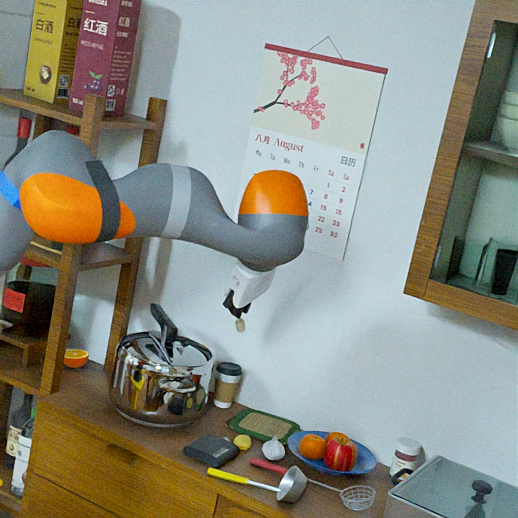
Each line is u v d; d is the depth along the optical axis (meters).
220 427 2.408
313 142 2.402
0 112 2.766
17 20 2.725
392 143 2.305
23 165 1.726
